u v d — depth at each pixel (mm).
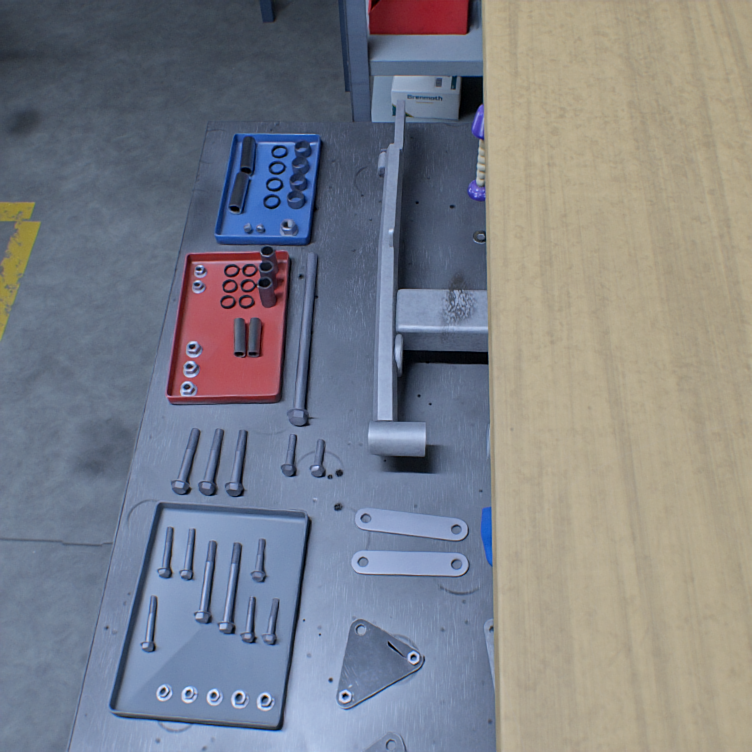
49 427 2220
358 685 1018
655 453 391
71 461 2165
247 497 1158
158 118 2823
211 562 1098
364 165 1479
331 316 1312
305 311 1297
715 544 367
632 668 342
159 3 3149
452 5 1451
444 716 1002
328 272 1358
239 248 1391
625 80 524
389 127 1526
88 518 2081
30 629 1943
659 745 326
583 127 504
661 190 475
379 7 1462
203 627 1065
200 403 1234
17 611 1966
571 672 342
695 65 529
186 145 2751
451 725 997
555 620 353
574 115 509
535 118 509
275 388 1244
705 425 398
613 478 385
